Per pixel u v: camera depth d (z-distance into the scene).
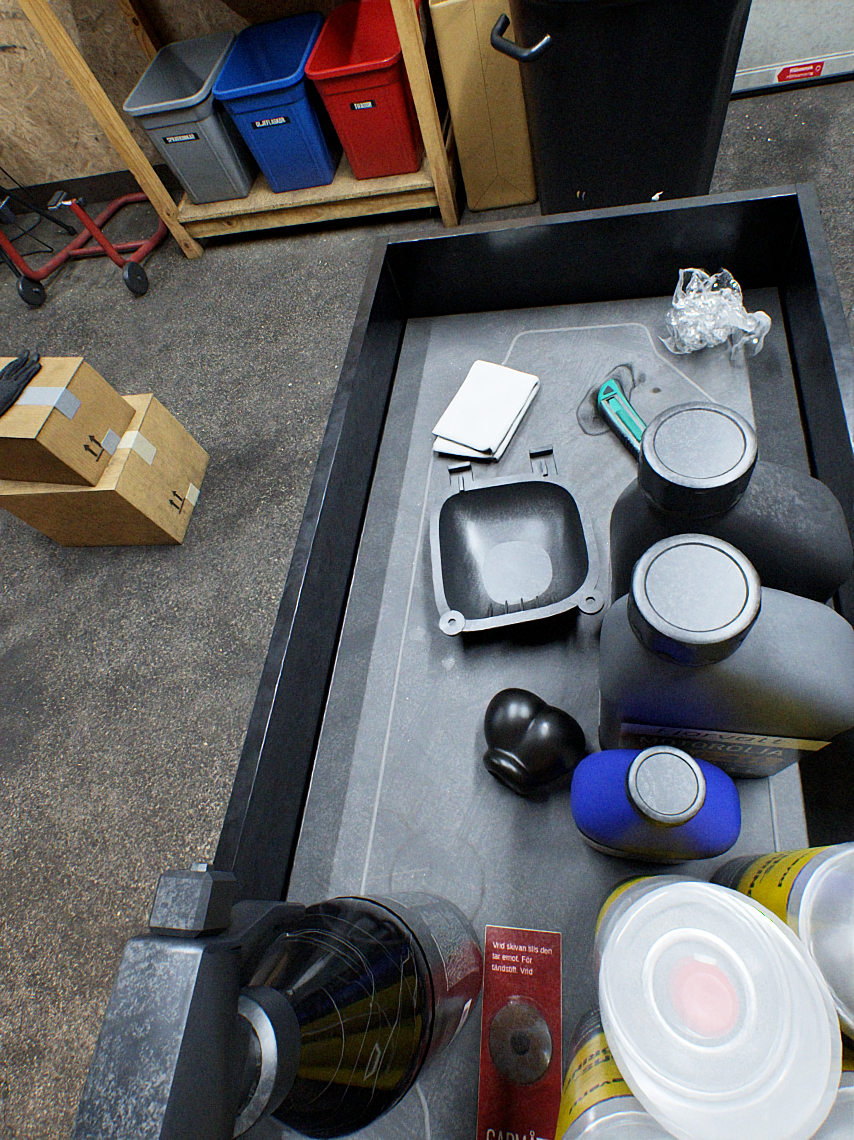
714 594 0.217
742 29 1.145
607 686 0.280
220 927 0.170
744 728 0.273
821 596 0.302
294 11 1.789
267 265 1.987
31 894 1.185
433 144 1.654
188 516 1.539
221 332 1.875
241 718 1.262
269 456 1.588
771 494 0.267
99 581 1.518
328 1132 0.225
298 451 1.573
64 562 1.574
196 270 2.064
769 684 0.240
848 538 0.290
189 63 1.899
